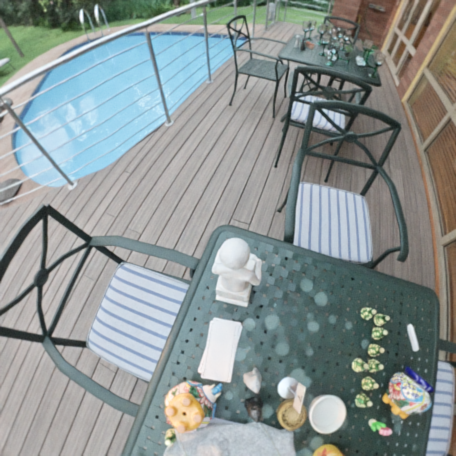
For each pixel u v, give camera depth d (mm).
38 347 1110
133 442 424
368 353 537
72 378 535
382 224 1569
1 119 2599
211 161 1854
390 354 530
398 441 405
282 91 2467
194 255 1456
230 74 2691
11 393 938
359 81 958
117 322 808
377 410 457
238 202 1679
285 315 601
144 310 838
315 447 421
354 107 808
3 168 2012
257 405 442
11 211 1641
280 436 419
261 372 528
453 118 1459
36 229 1544
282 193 1694
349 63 1490
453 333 1116
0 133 2434
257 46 3329
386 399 439
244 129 2066
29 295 1279
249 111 2223
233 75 2674
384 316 540
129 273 912
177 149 1934
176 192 1699
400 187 1759
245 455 410
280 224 1565
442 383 647
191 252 1465
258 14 5009
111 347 759
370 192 1719
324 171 1815
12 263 1389
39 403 940
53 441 839
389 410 452
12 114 1006
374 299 613
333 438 431
